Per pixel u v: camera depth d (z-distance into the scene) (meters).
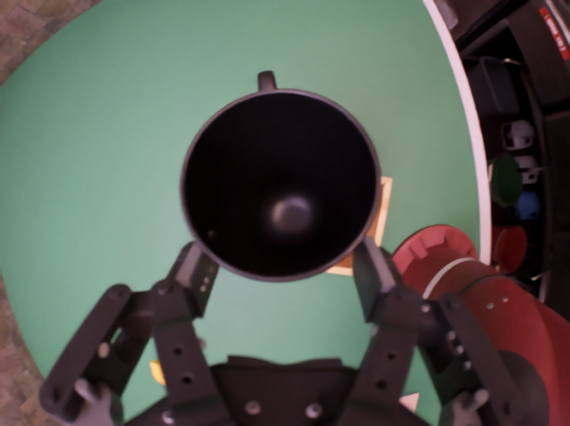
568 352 0.073
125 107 0.374
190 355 0.054
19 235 0.407
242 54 0.362
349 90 0.363
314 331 0.396
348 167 0.136
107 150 0.381
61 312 0.417
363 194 0.118
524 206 0.992
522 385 0.084
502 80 0.838
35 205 0.397
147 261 0.395
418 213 0.375
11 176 0.395
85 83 0.371
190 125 0.374
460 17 0.729
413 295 0.079
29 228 0.403
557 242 0.535
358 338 0.395
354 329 0.394
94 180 0.387
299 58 0.360
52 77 0.371
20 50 0.312
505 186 1.036
